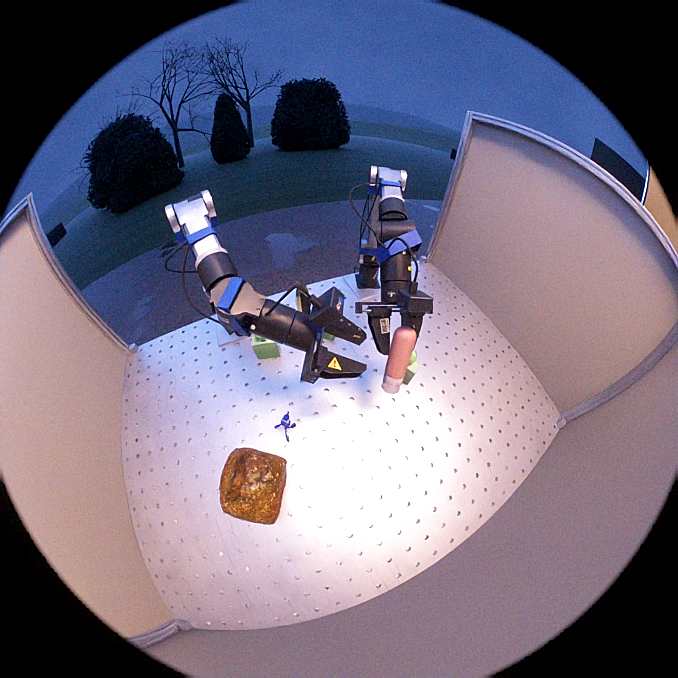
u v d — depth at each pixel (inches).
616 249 8.17
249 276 78.98
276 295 29.86
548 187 12.81
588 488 6.59
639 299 6.89
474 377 23.47
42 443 4.74
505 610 3.08
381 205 14.01
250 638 5.76
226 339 24.57
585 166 6.54
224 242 96.62
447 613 5.43
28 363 5.04
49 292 8.22
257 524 14.16
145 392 20.02
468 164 20.77
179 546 11.39
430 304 11.59
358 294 29.92
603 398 12.92
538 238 17.37
